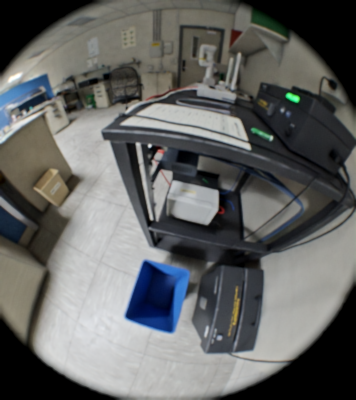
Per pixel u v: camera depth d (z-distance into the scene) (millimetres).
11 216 507
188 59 2020
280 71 371
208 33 1372
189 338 439
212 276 468
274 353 128
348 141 73
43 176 791
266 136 173
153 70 2396
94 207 947
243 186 934
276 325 214
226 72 1192
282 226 344
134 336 438
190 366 317
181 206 554
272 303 296
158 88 2515
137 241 800
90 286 592
